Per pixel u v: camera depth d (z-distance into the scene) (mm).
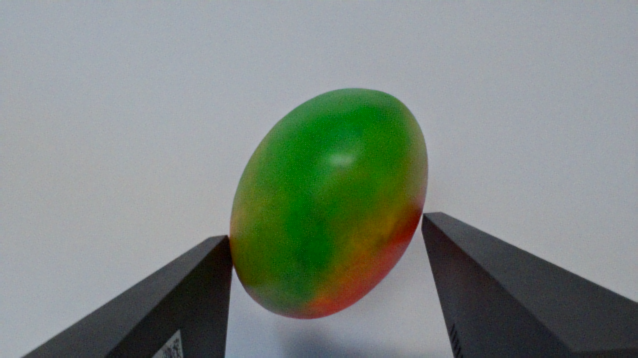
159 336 91
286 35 206
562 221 202
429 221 141
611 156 208
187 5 205
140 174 192
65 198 188
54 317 181
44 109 193
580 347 58
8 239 184
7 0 199
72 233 186
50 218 186
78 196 189
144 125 195
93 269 185
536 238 199
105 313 91
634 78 215
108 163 192
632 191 206
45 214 187
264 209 123
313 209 112
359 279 130
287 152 118
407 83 207
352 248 119
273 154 123
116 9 202
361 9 211
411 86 206
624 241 202
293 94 202
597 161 207
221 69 201
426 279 193
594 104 211
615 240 202
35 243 185
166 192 191
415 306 191
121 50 200
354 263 123
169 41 202
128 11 203
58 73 196
